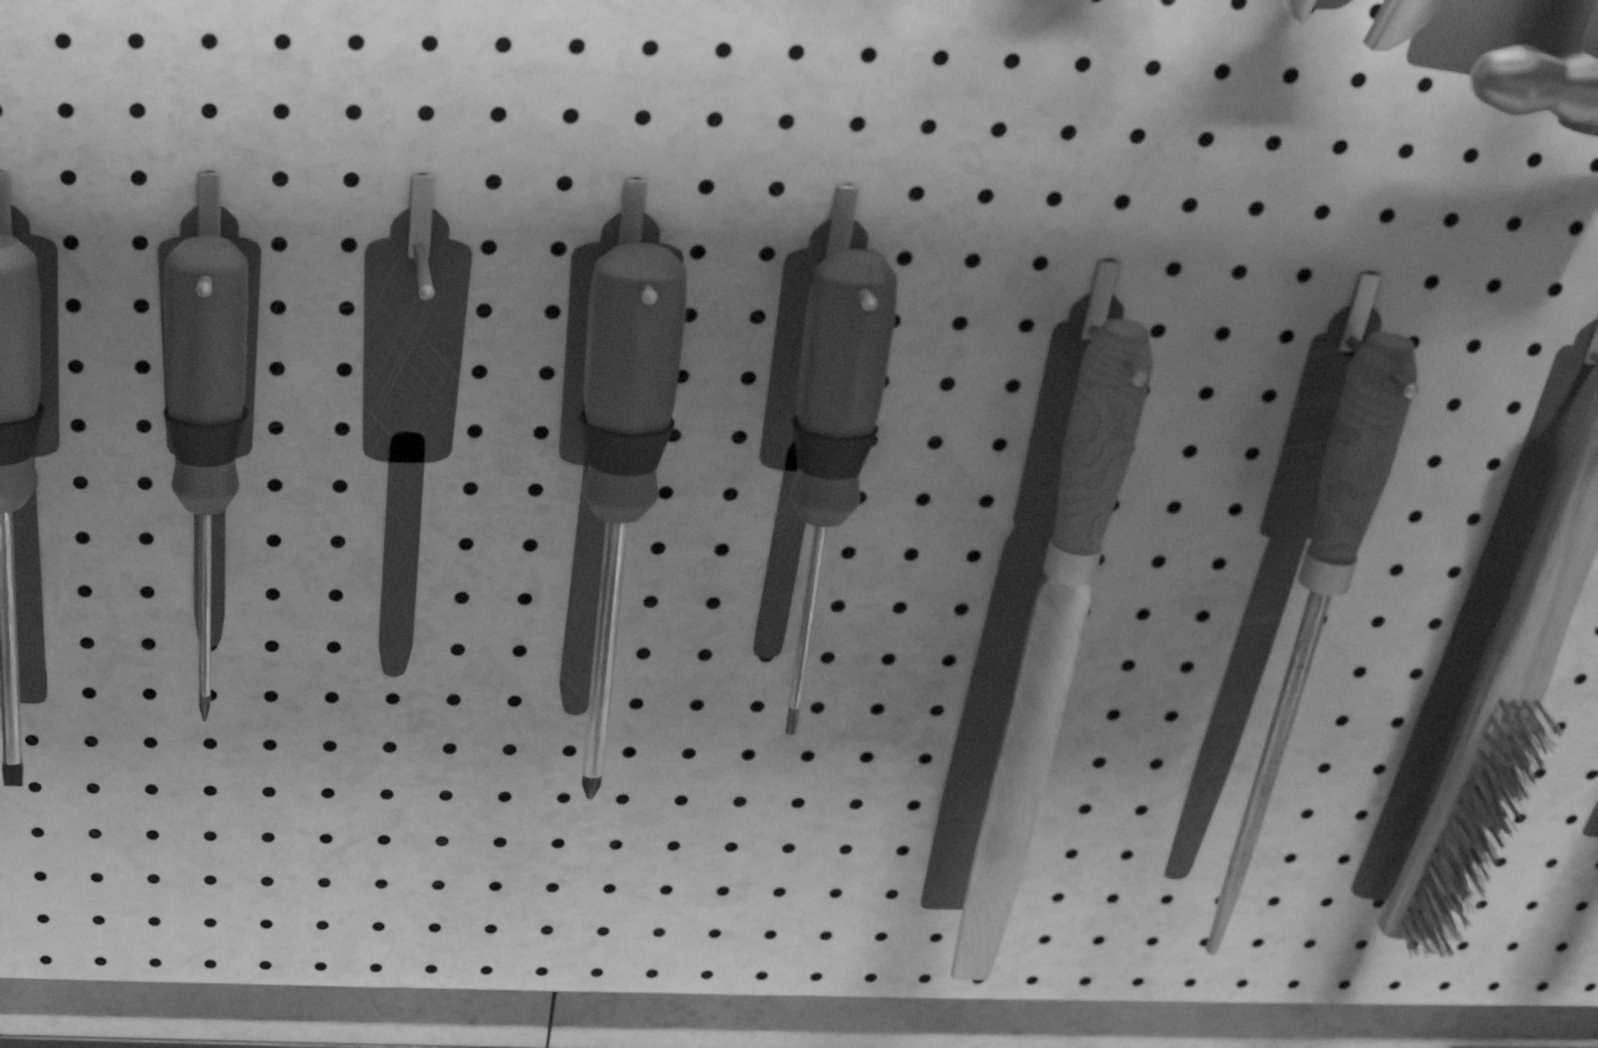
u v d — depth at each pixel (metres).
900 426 0.843
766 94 0.764
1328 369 0.814
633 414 0.786
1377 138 0.757
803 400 0.792
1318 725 0.918
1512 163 0.758
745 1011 1.065
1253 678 0.904
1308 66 0.743
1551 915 0.977
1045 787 0.947
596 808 0.967
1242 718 0.917
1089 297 0.804
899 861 0.977
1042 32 0.743
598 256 0.806
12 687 0.870
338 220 0.804
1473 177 0.763
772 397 0.838
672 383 0.786
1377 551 0.863
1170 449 0.841
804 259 0.802
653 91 0.766
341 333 0.832
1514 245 0.778
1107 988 1.018
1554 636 0.841
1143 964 1.007
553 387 0.841
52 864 1.002
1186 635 0.894
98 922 1.023
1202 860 0.967
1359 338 0.804
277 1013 1.081
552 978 1.030
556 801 0.965
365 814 0.975
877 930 1.002
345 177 0.793
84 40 0.766
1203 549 0.868
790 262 0.803
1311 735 0.922
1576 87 0.688
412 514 0.879
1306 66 0.743
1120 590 0.883
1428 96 0.746
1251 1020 1.053
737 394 0.839
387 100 0.774
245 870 0.999
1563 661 0.890
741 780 0.953
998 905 0.927
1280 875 0.970
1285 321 0.804
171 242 0.812
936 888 0.984
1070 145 0.768
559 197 0.793
